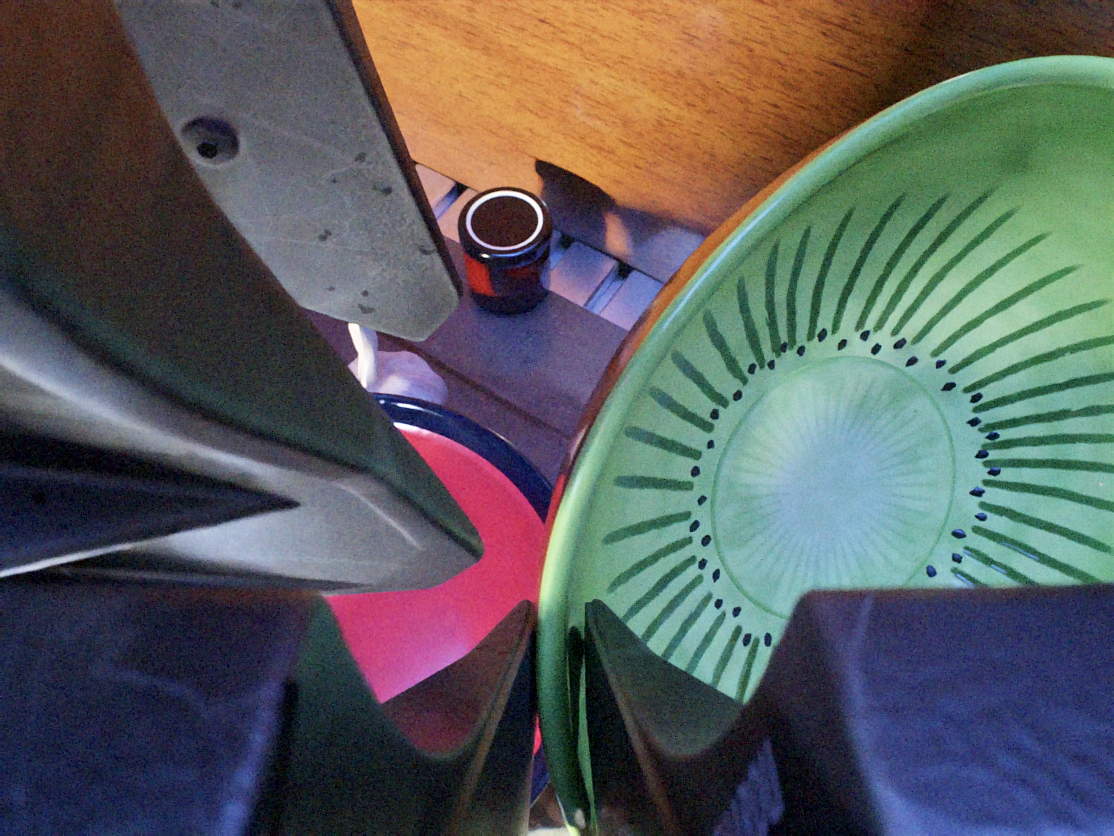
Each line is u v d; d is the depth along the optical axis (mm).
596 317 453
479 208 421
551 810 340
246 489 71
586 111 398
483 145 464
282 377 52
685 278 111
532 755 126
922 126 119
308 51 83
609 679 91
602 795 107
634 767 71
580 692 136
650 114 377
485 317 455
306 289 114
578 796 120
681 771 54
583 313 455
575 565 134
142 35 80
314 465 59
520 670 100
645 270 468
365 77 87
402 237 107
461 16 396
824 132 331
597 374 437
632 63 360
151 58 82
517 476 323
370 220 104
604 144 409
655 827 60
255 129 91
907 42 282
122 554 80
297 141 93
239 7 78
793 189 109
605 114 393
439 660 353
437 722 75
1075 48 250
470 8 388
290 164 95
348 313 119
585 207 455
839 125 324
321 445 57
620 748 82
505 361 441
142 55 82
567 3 354
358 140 93
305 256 108
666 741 66
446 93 447
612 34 354
